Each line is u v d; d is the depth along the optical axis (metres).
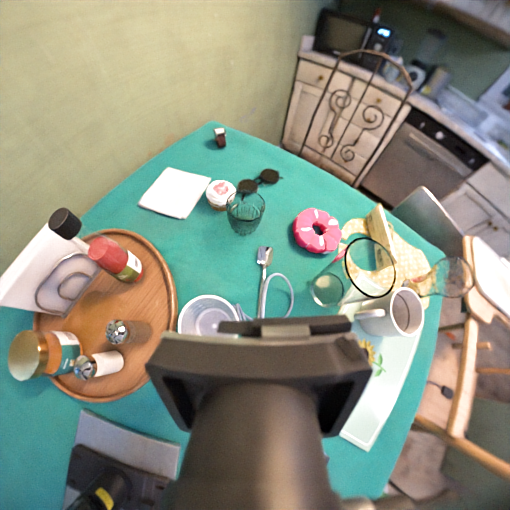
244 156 0.504
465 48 0.562
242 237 0.385
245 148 0.520
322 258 0.375
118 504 0.115
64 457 0.158
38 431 0.167
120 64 0.318
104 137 0.417
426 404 0.337
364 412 0.234
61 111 0.279
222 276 0.345
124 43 0.288
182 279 0.337
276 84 0.954
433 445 0.619
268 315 0.318
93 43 0.239
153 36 0.325
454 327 0.339
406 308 0.265
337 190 0.461
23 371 0.133
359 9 0.751
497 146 0.721
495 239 0.827
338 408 0.070
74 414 0.197
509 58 0.441
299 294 0.339
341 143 1.249
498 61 0.488
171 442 0.202
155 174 0.455
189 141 0.516
